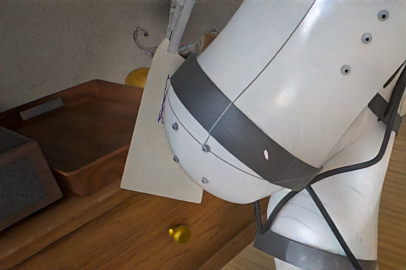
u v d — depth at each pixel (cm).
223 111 22.0
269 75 22.3
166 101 24.6
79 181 51.0
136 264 61.9
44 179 48.2
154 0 96.4
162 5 98.7
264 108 22.5
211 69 22.5
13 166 44.5
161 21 99.8
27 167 45.9
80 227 52.3
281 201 34.5
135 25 94.1
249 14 23.0
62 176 50.8
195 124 22.7
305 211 35.7
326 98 23.6
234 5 119.1
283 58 22.2
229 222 78.8
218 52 23.0
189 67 23.3
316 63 22.5
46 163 47.9
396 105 32.5
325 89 23.3
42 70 78.9
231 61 22.5
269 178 24.2
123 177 54.9
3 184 44.0
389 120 33.1
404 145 96.8
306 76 22.6
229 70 22.3
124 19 91.2
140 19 94.7
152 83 55.8
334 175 36.8
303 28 21.8
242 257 65.7
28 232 46.8
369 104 30.3
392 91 32.1
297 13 21.7
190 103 22.3
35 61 77.2
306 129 24.2
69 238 51.2
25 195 46.5
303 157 25.6
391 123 33.1
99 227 54.8
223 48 23.0
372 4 21.0
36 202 47.9
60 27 79.6
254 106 22.3
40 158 47.1
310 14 21.6
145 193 60.1
